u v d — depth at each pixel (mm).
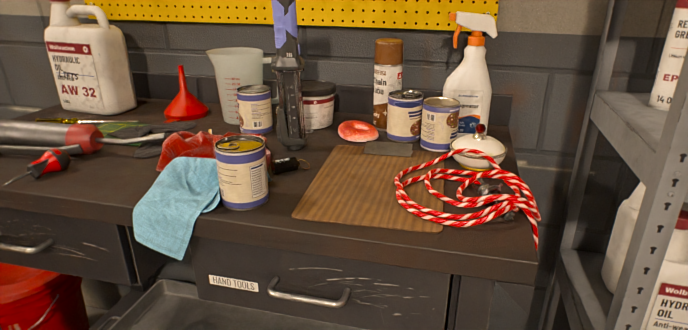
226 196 699
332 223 672
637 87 1019
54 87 1404
